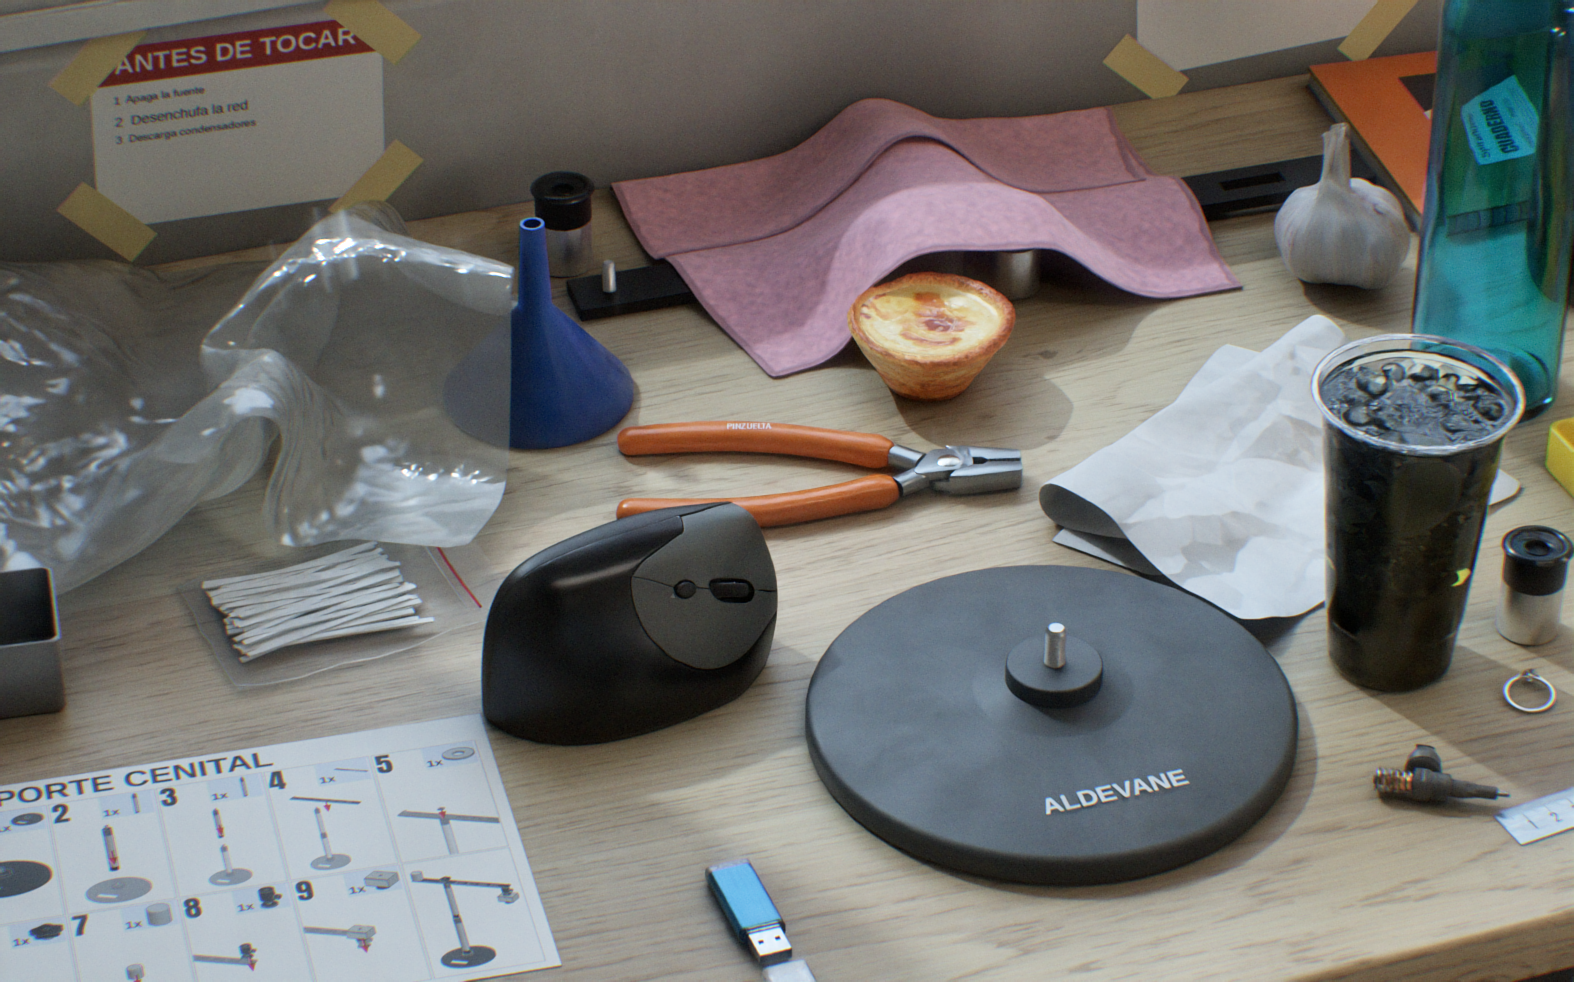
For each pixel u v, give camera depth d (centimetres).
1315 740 150.3
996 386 170.2
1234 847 145.1
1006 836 143.6
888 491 162.1
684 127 183.6
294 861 144.2
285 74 175.2
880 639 153.1
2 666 149.5
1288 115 189.7
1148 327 174.1
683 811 146.8
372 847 144.9
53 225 175.6
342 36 175.1
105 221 176.2
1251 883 143.5
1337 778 148.4
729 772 148.7
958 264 173.7
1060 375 170.9
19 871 143.6
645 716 150.0
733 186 183.2
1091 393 169.8
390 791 147.6
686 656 150.0
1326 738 150.4
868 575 159.0
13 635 154.6
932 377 166.8
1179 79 190.8
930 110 187.4
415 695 152.5
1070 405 169.0
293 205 179.1
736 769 148.8
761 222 180.4
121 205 176.1
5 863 144.0
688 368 171.3
